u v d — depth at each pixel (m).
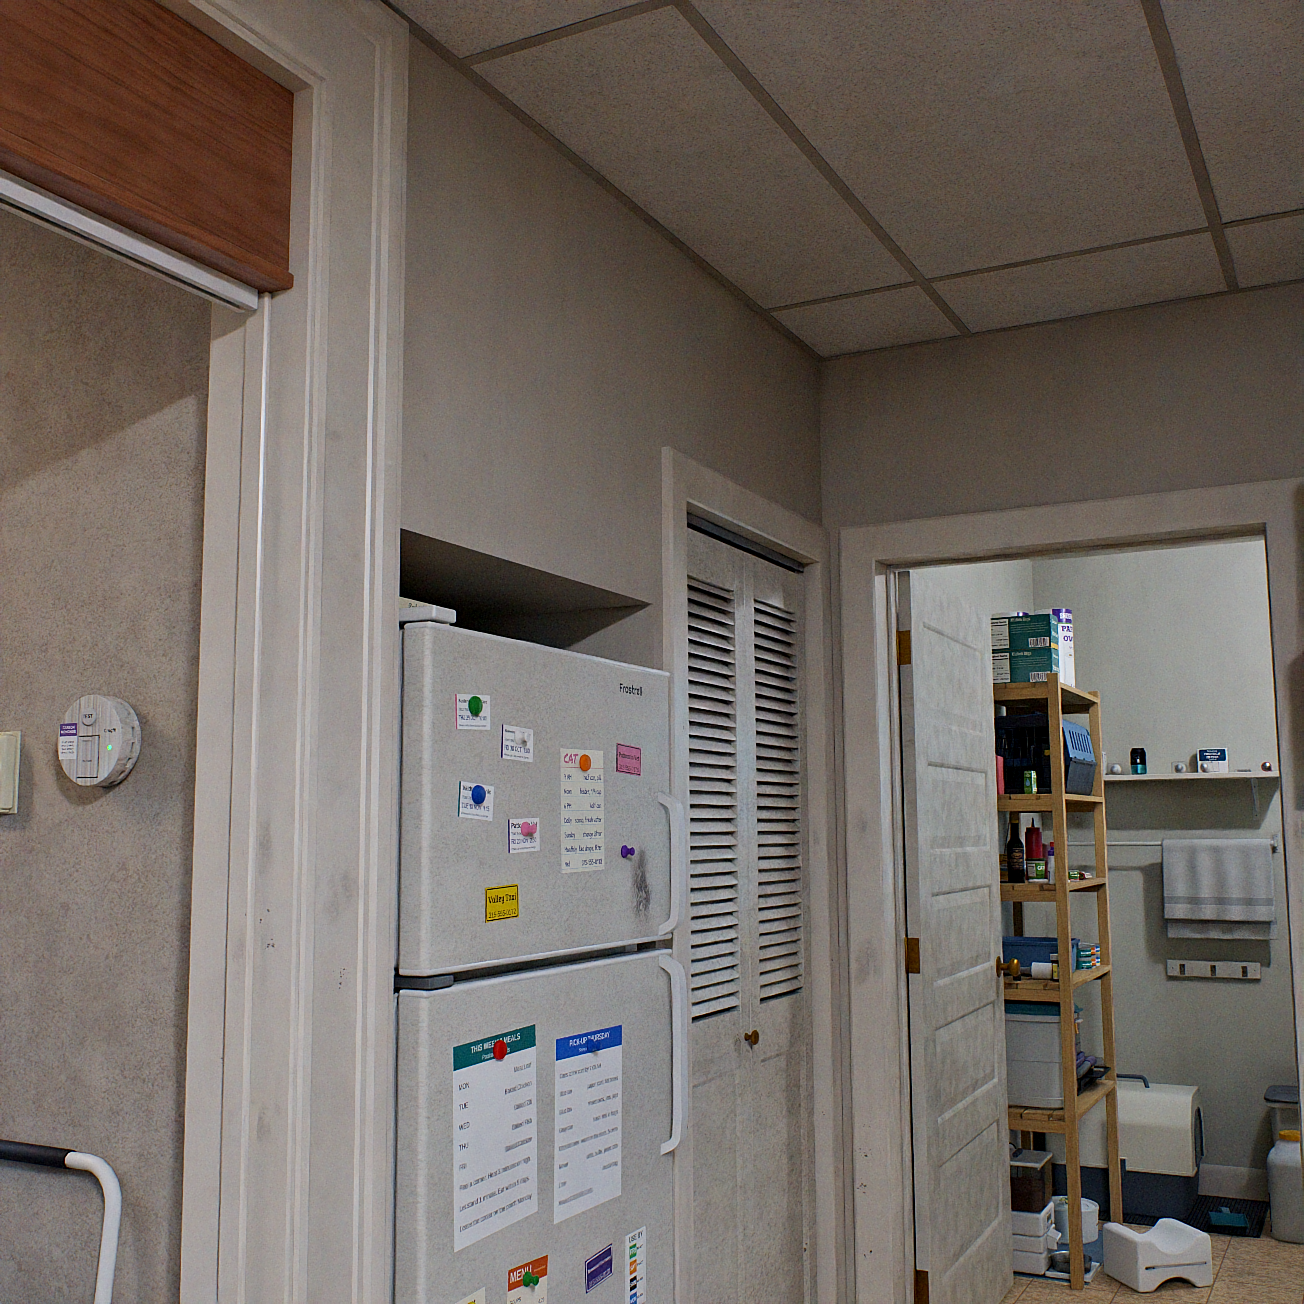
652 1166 2.468
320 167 1.897
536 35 2.136
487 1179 2.025
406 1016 1.935
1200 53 2.201
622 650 2.743
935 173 2.599
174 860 1.985
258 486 1.849
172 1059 1.947
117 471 2.123
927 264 3.020
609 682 2.441
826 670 3.516
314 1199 1.756
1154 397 3.245
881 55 2.199
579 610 2.798
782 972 3.284
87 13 1.600
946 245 2.922
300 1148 1.739
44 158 1.523
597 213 2.620
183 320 2.093
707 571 3.027
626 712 2.489
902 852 3.559
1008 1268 4.133
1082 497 3.297
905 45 2.171
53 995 2.068
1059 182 2.637
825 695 3.500
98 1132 1.997
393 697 1.946
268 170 1.856
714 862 3.005
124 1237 1.954
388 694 1.930
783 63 2.221
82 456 2.163
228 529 1.882
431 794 1.967
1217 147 2.508
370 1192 1.837
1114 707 5.577
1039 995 4.312
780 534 3.301
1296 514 3.061
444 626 2.018
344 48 1.954
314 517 1.838
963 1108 3.787
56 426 2.198
